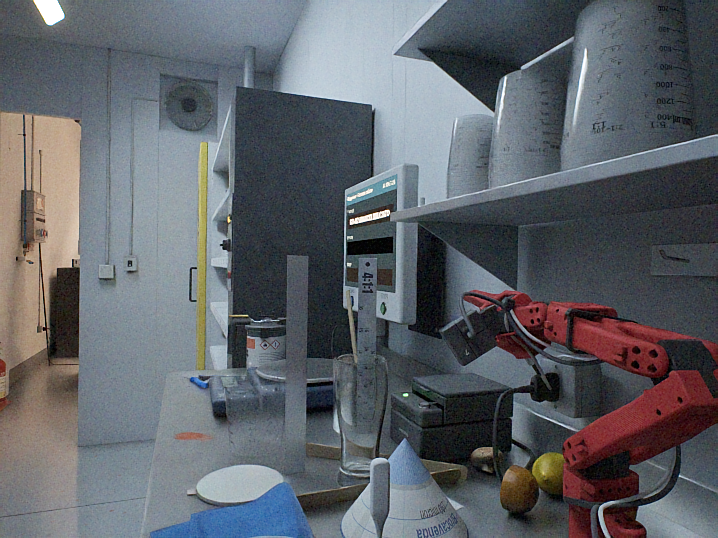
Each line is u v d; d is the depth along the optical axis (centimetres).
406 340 136.5
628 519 38.3
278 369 110.2
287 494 55.8
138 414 327.8
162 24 284.6
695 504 56.7
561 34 76.1
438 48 81.7
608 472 39.2
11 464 286.6
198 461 75.1
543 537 55.4
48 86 307.8
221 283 272.4
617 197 51.9
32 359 536.6
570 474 40.4
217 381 111.3
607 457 39.1
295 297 71.1
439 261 115.5
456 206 64.1
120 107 321.9
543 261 84.7
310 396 100.5
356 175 158.8
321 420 95.8
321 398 101.3
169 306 333.6
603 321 41.8
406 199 99.7
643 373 32.9
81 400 316.1
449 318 114.5
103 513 232.5
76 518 227.6
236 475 68.9
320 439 85.4
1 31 296.5
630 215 68.3
